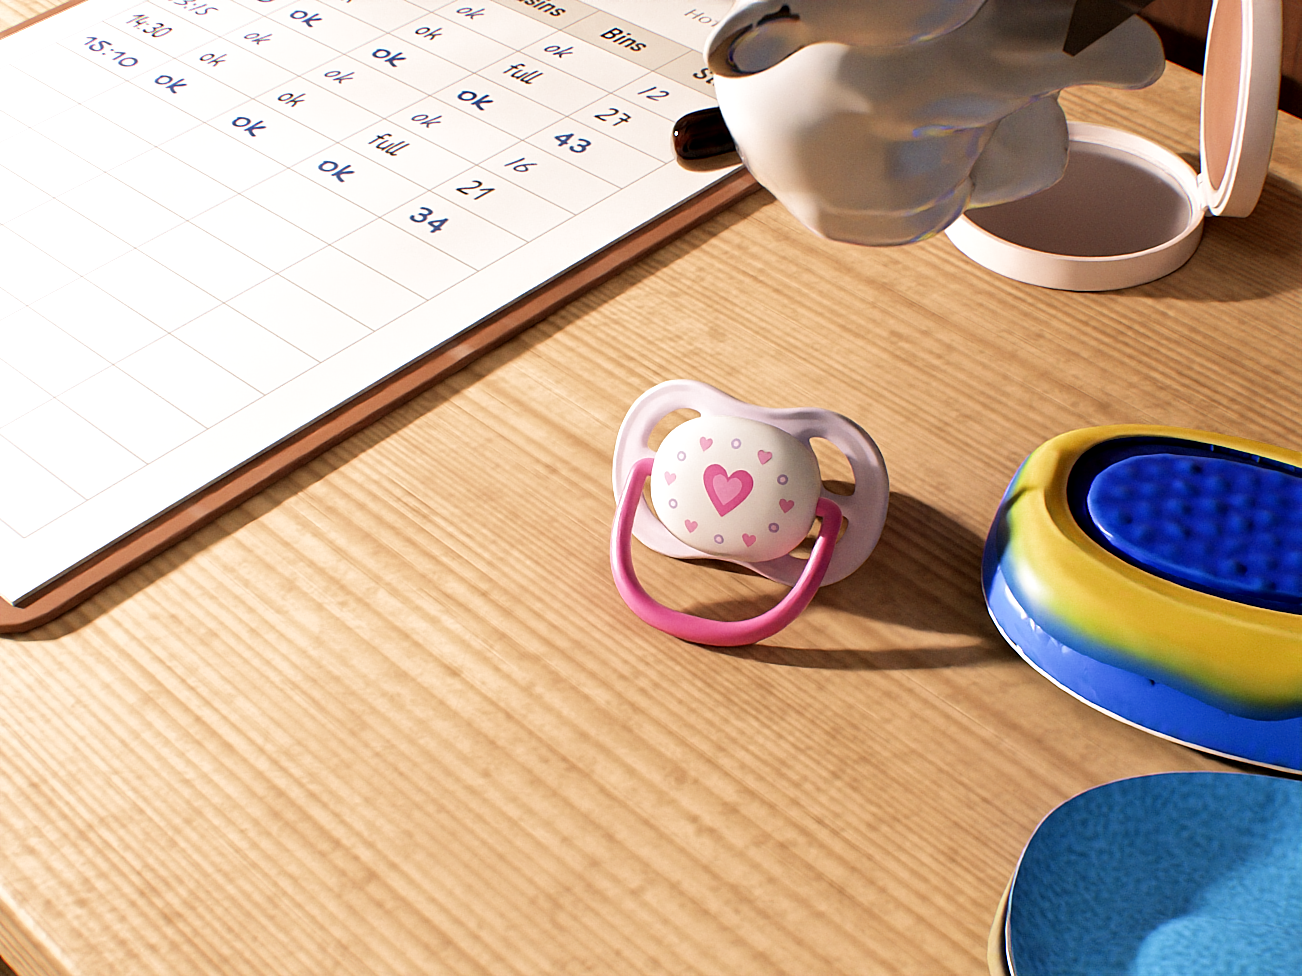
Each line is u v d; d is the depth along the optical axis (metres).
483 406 0.501
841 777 0.413
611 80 0.605
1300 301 0.528
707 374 0.509
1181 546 0.432
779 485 0.438
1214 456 0.457
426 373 0.506
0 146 0.586
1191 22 0.667
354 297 0.527
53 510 0.469
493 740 0.422
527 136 0.583
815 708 0.427
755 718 0.425
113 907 0.391
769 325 0.523
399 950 0.383
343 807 0.409
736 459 0.440
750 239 0.551
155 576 0.459
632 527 0.450
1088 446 0.455
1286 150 0.581
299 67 0.614
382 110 0.595
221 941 0.385
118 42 0.629
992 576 0.438
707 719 0.425
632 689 0.432
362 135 0.585
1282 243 0.547
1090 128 0.574
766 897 0.391
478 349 0.513
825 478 0.480
